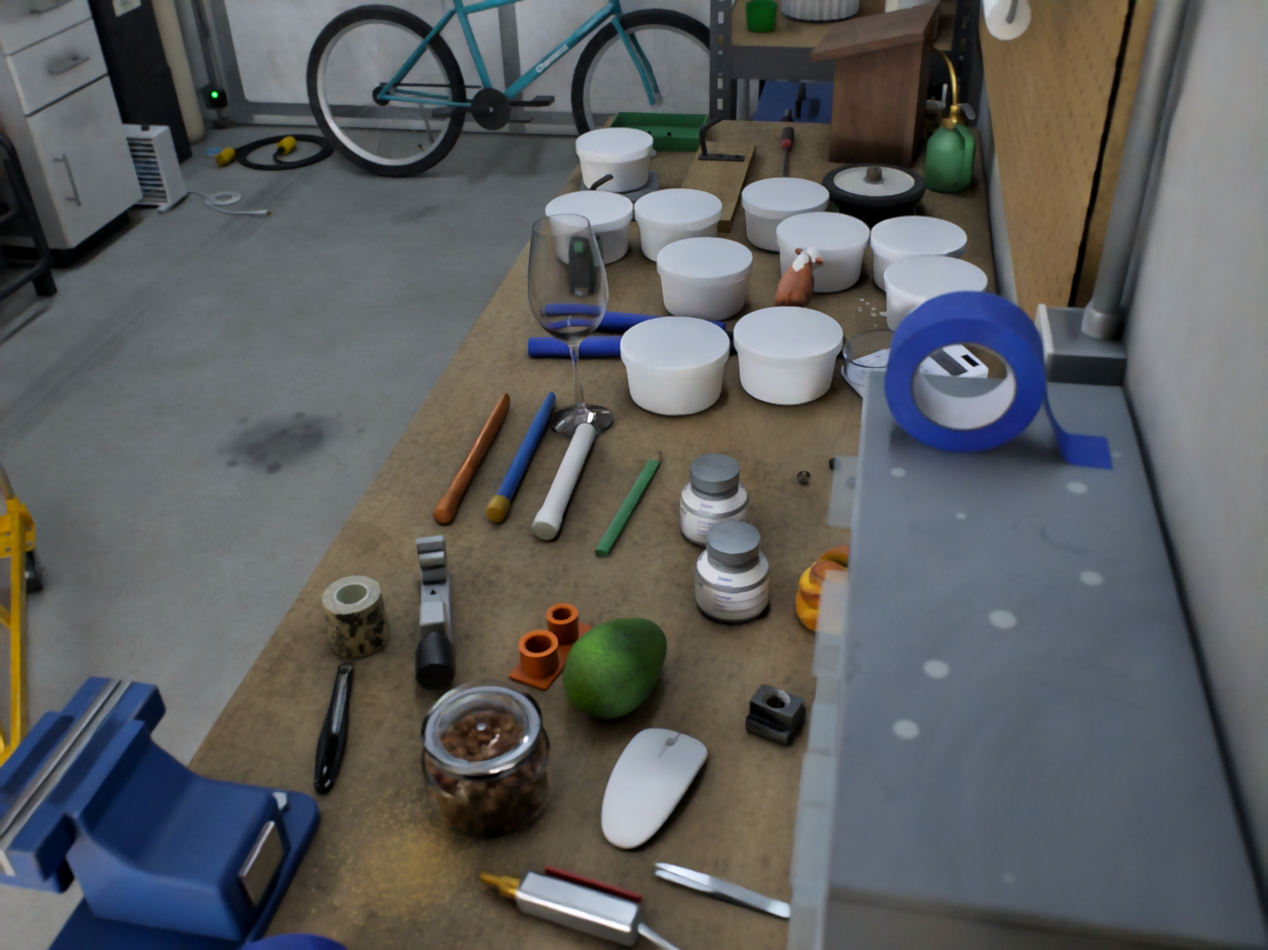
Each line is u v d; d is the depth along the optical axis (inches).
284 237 157.90
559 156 179.83
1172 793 18.97
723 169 72.59
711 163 73.49
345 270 148.75
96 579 99.85
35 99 140.07
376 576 42.67
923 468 26.61
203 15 189.28
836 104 72.93
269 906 30.91
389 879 32.07
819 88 113.21
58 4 140.03
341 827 33.55
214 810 30.56
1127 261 29.57
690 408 50.56
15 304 143.81
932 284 54.30
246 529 104.94
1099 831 18.42
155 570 100.59
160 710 31.77
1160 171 28.17
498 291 61.41
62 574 100.55
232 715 37.26
